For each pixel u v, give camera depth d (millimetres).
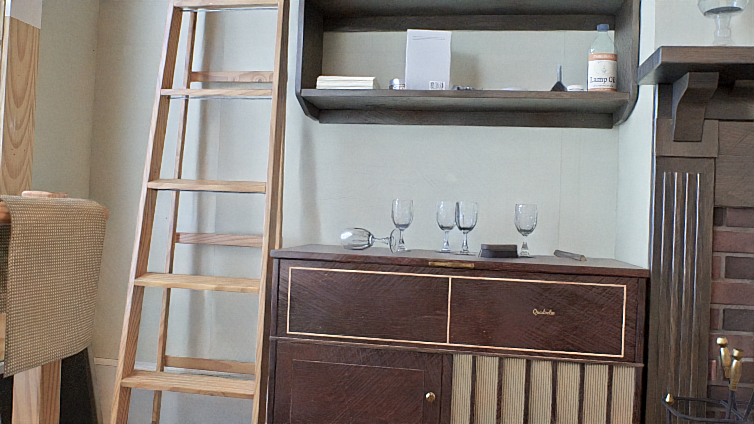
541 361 1605
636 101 1806
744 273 1568
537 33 2074
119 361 1939
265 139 2222
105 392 2280
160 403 2149
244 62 2243
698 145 1566
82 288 664
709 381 1583
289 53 2216
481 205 2091
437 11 2068
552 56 2065
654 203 1590
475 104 1966
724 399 1570
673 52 1402
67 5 2164
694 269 1569
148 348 2277
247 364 2115
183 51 2284
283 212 2205
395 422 1653
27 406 734
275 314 1718
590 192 2034
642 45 1756
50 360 616
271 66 2226
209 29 2269
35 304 594
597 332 1576
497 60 2094
